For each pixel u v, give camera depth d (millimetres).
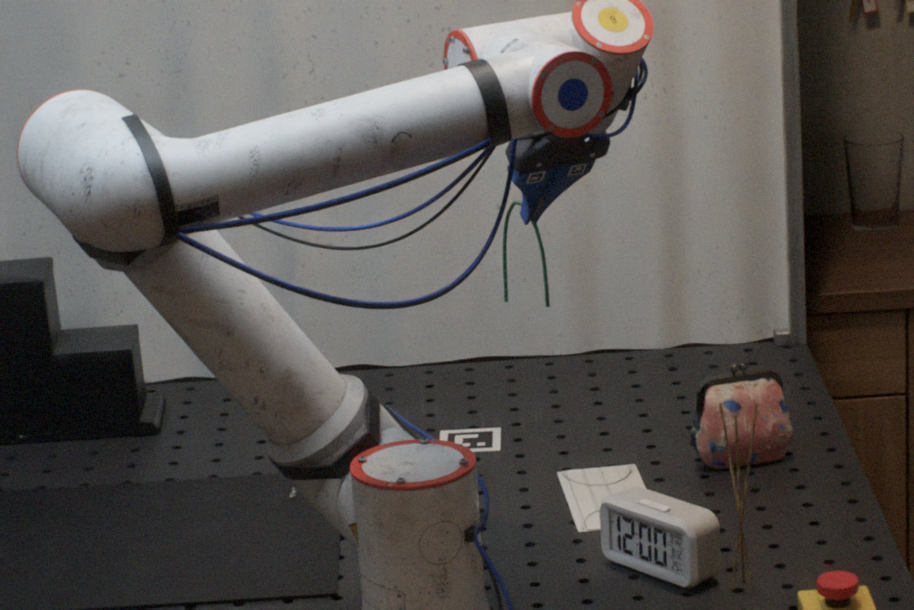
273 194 2156
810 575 2554
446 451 2344
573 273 3197
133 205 2118
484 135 2224
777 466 2833
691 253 3201
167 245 2259
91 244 2182
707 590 2538
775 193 3180
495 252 3195
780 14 3071
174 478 2915
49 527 2787
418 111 2191
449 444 2361
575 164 2551
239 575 2636
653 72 3111
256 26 3090
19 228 3168
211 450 2991
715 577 2566
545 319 3217
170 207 2117
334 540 2708
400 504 2276
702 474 2826
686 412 3017
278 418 2372
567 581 2581
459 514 2296
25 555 2717
